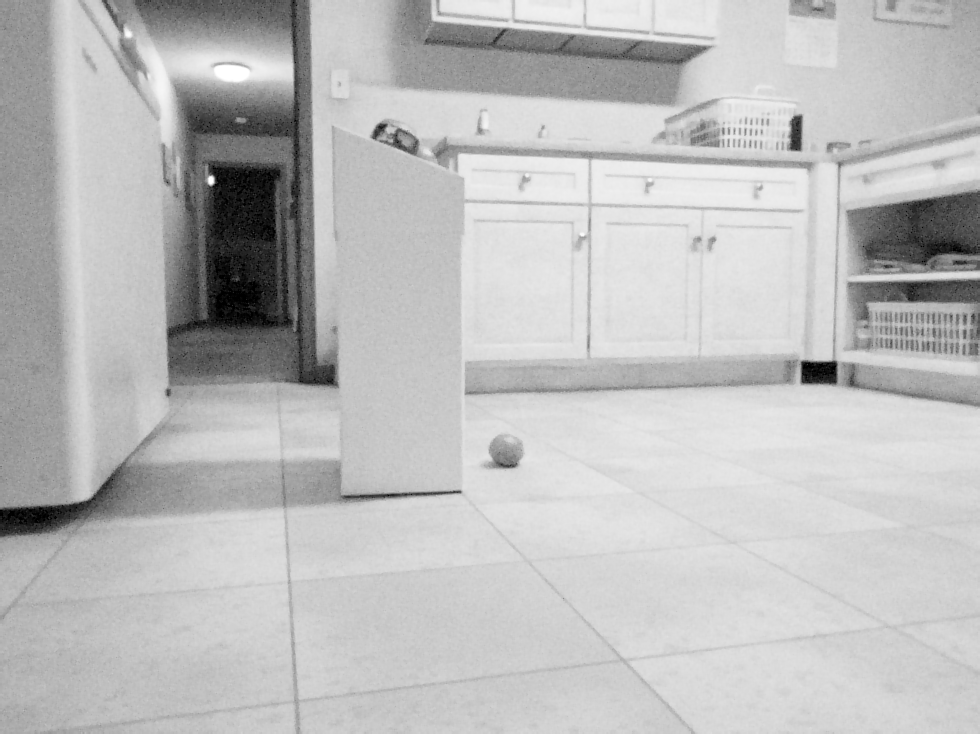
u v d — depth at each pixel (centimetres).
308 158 323.0
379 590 96.4
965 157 254.6
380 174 137.0
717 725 65.9
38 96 115.8
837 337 316.1
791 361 326.2
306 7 318.4
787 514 129.9
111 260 143.9
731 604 91.9
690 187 301.8
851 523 124.7
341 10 323.1
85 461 122.5
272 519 127.4
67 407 119.9
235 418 234.6
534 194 285.8
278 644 81.4
